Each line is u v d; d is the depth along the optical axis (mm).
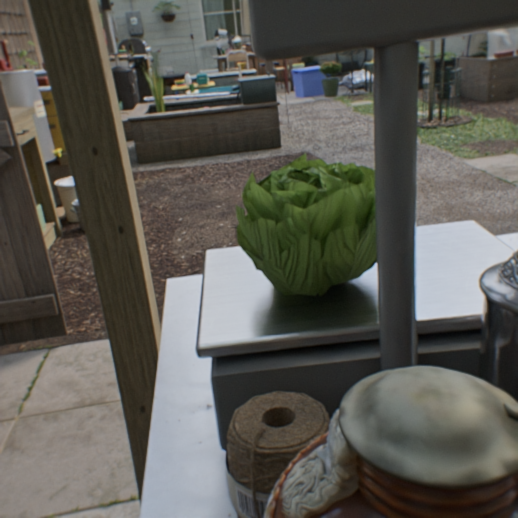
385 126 386
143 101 11523
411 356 447
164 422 564
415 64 374
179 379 630
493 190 4118
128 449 1914
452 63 9499
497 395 280
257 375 474
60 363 2473
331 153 5824
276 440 392
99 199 1039
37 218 2418
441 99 6596
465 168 4743
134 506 1689
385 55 371
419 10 356
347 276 510
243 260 647
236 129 6230
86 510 1707
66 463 1891
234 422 420
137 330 1135
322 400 486
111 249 1073
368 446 257
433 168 4854
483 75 7636
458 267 574
